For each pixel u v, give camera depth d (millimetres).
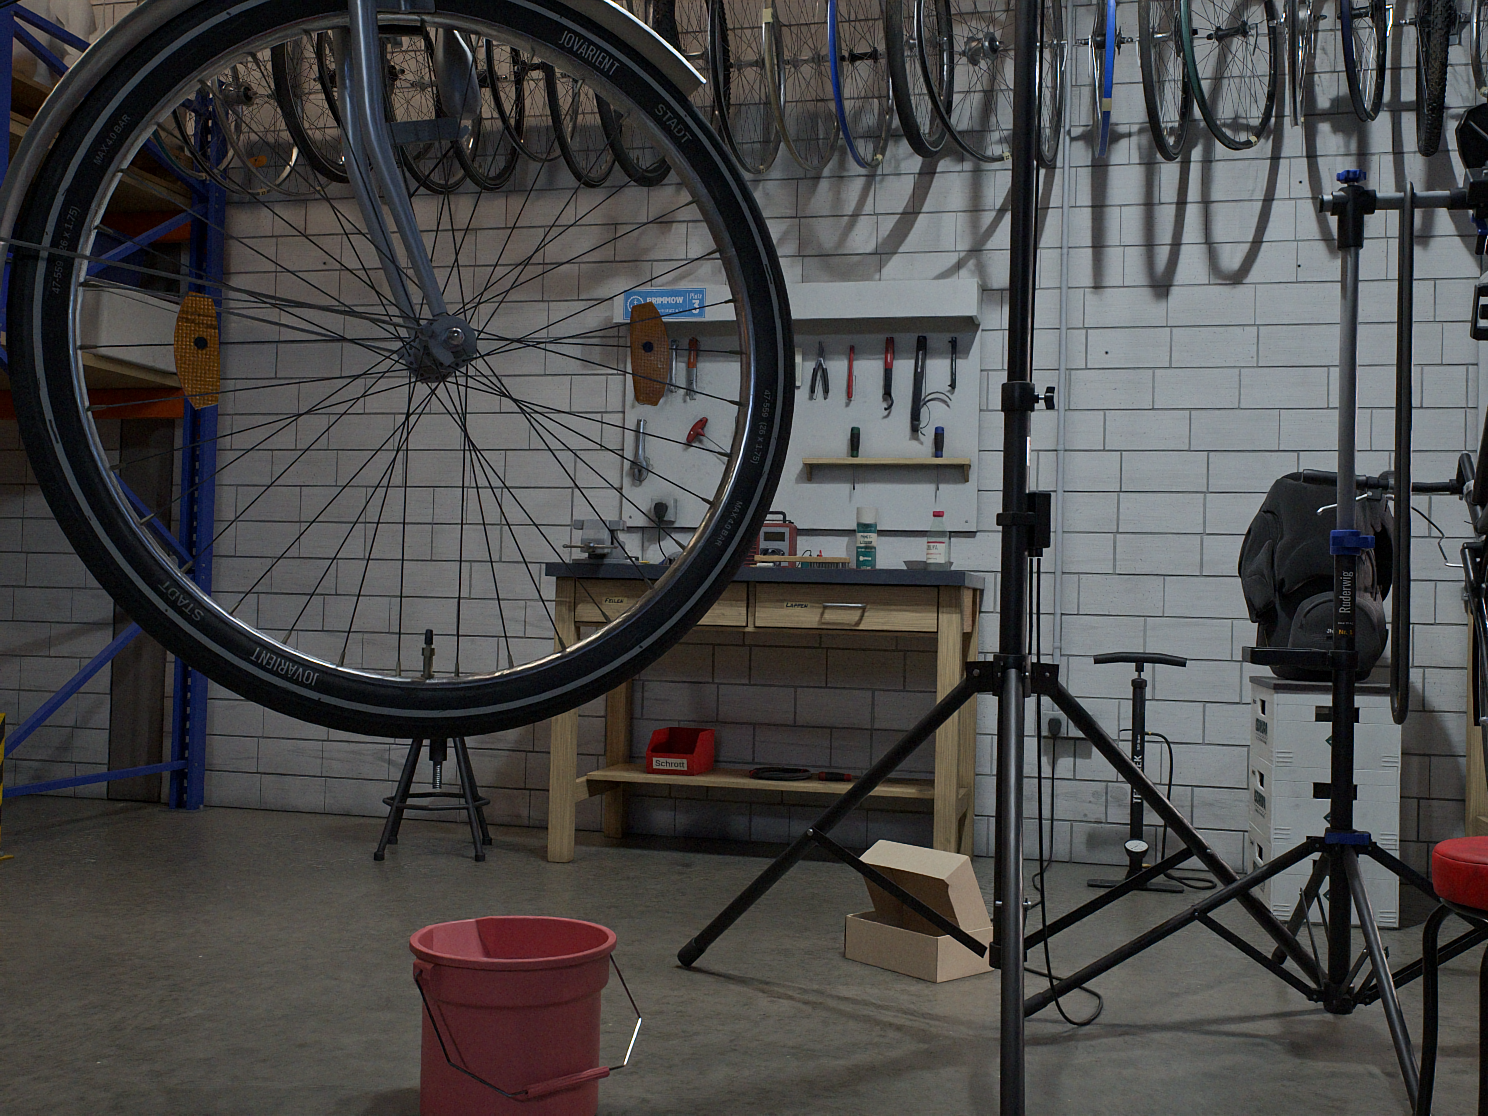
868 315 4537
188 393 1178
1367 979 2541
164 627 1139
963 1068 2457
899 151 4701
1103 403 4526
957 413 4607
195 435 5180
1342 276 2713
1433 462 4299
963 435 4600
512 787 4938
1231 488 4429
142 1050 2438
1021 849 2283
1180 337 4480
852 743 4673
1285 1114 2271
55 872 3933
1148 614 4474
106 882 3818
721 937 3374
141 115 1147
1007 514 2625
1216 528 4436
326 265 5165
